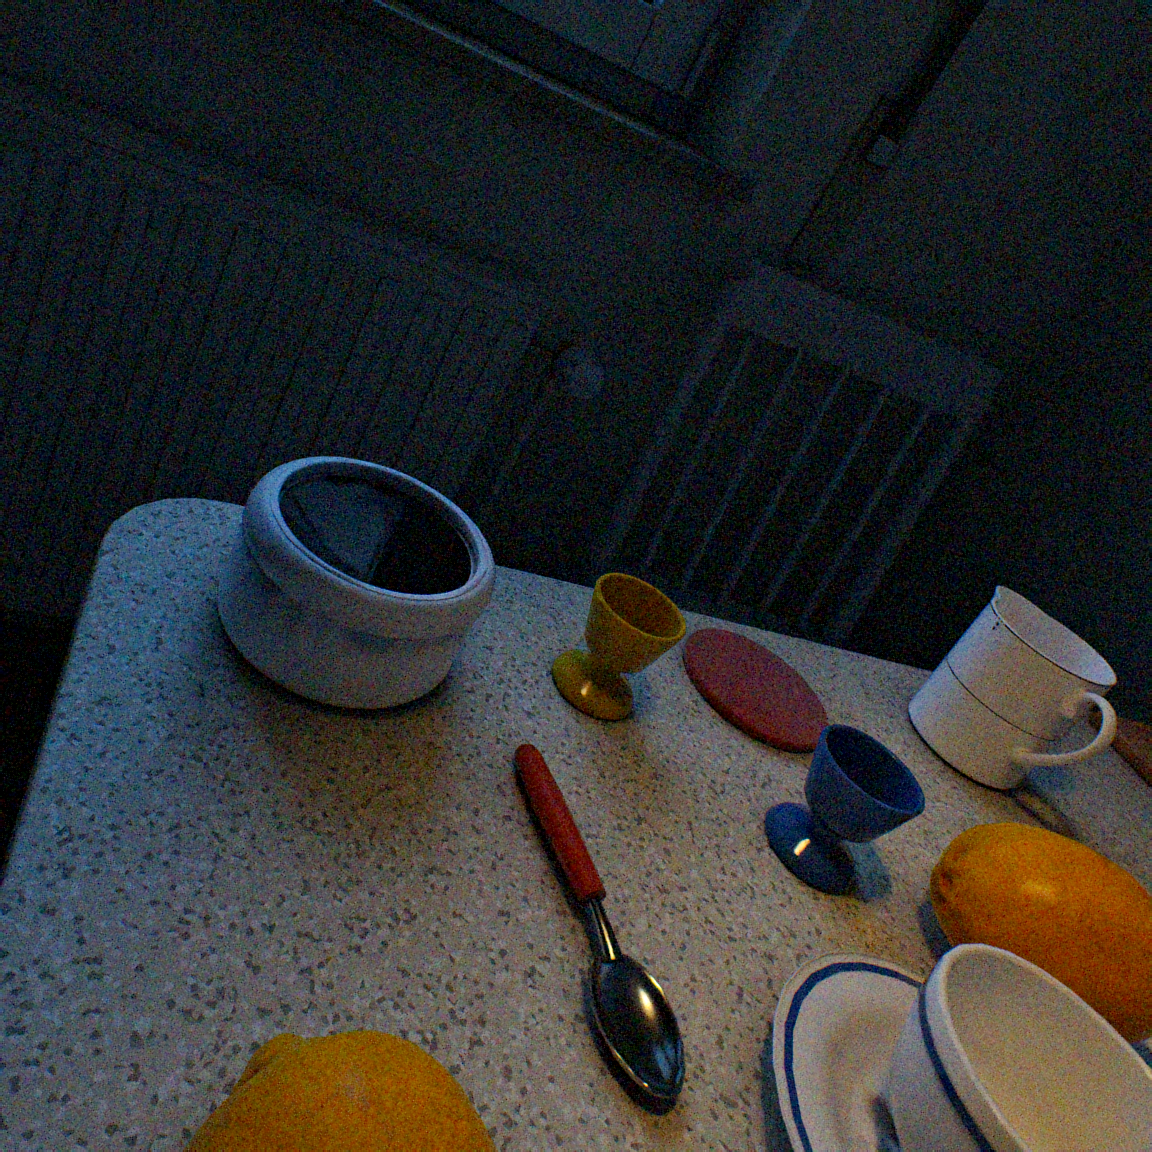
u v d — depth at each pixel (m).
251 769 0.345
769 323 1.138
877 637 1.519
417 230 1.093
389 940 0.313
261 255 0.974
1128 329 1.292
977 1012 0.343
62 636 1.259
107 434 1.038
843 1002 0.355
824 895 0.424
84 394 1.006
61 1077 0.247
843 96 1.127
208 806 0.326
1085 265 1.332
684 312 1.228
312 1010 0.285
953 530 1.445
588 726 0.449
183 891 0.298
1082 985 0.383
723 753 0.479
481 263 1.081
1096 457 1.280
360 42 0.981
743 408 1.330
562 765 0.418
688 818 0.426
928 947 0.427
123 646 0.369
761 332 1.142
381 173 1.052
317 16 0.961
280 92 0.988
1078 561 1.263
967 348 1.362
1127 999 0.382
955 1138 0.287
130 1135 0.243
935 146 1.187
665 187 1.134
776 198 1.175
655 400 1.289
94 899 0.285
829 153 1.160
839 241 1.215
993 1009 0.342
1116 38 1.169
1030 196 1.255
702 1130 0.309
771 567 1.503
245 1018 0.275
